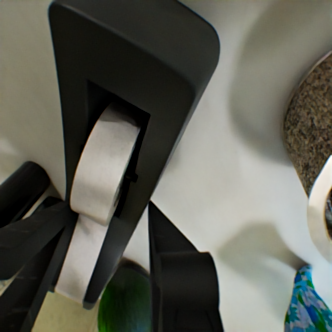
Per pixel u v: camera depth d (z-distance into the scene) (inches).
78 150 4.46
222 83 4.95
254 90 4.89
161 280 2.82
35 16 5.07
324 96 3.70
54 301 9.94
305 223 6.33
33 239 3.86
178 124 3.13
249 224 6.76
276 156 5.53
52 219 4.43
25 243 3.66
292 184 5.81
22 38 5.38
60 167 7.21
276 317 8.78
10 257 3.35
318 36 4.20
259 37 4.39
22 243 3.59
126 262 9.03
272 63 4.56
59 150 6.86
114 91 3.10
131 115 4.33
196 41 3.08
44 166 7.33
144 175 4.32
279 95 4.83
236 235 7.09
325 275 7.15
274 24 4.24
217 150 5.78
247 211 6.54
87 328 10.73
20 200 6.42
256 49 4.50
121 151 3.83
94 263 5.50
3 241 3.55
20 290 4.10
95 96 3.76
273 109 5.00
